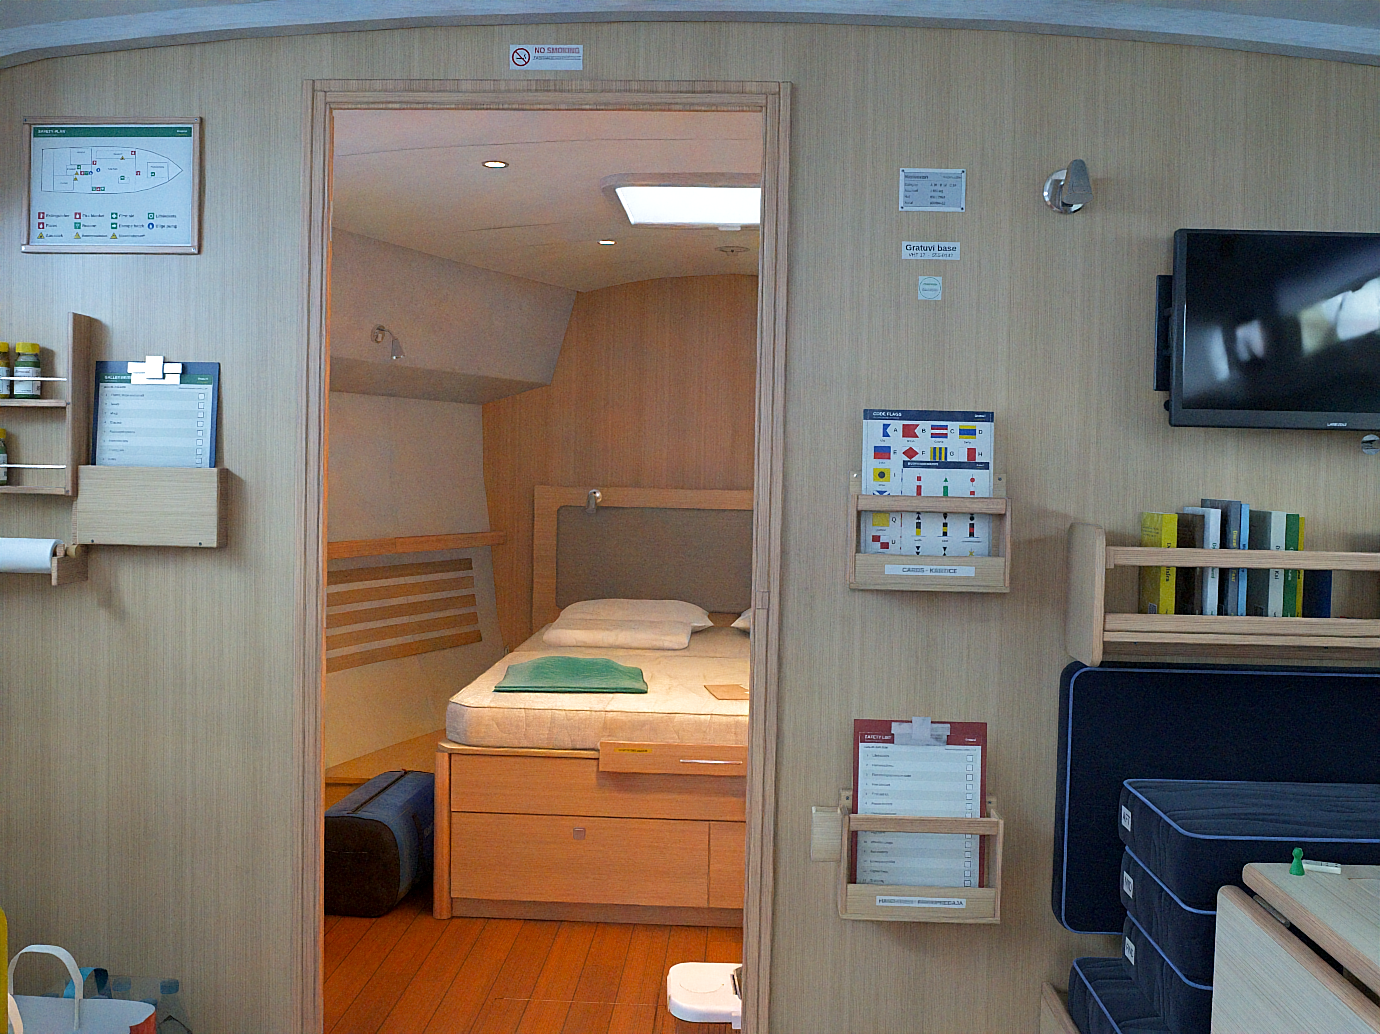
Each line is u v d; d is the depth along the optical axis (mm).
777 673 2354
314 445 2380
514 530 5807
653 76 2343
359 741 4757
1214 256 2213
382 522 5119
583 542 5603
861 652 2357
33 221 2401
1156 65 2301
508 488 5803
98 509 2364
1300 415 2215
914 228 2330
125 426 2394
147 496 2359
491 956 3387
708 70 2338
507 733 3635
